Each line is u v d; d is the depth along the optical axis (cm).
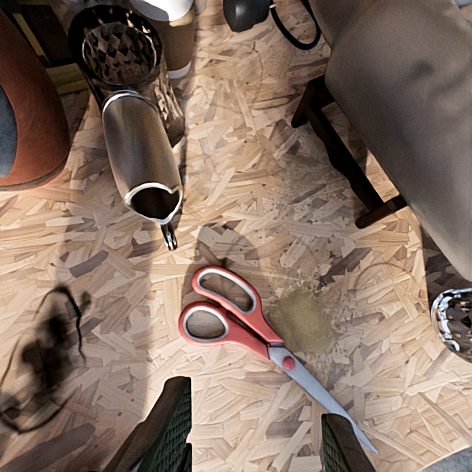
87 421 24.4
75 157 30.2
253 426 25.1
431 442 26.1
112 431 24.3
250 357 26.5
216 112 33.0
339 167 29.0
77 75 30.4
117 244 28.2
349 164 27.7
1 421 24.2
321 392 25.4
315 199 31.1
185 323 25.8
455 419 26.7
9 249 27.4
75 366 25.3
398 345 27.8
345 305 28.4
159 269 27.9
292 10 37.5
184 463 13.9
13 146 19.9
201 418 25.0
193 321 26.9
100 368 25.4
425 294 29.3
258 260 28.9
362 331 27.9
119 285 27.3
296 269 29.0
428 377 27.3
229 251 28.9
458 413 26.8
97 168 30.1
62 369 25.1
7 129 18.9
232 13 33.6
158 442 10.4
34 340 25.5
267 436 25.0
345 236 30.3
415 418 26.4
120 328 26.3
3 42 18.4
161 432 10.9
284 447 24.9
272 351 26.0
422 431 26.2
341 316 28.1
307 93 28.2
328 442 13.6
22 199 28.7
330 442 13.0
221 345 26.6
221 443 24.6
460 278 30.0
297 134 33.1
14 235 27.7
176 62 30.8
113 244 28.2
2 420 24.2
